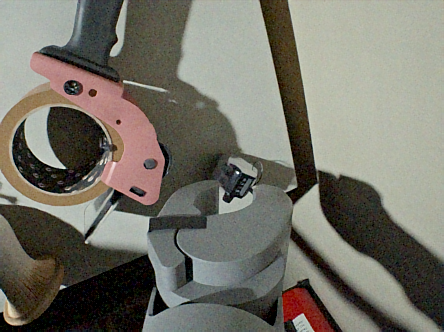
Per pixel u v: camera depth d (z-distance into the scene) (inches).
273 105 12.69
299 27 12.28
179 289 4.72
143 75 10.52
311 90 13.75
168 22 9.92
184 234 5.46
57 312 61.45
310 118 15.09
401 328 13.75
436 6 5.94
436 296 10.08
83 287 60.19
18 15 8.34
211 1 10.00
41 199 8.76
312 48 12.07
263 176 14.33
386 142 10.01
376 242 13.41
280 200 7.08
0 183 10.60
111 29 8.14
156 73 10.63
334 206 16.62
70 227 12.45
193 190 7.61
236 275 4.81
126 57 10.05
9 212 11.25
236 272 4.79
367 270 15.47
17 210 11.32
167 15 9.80
